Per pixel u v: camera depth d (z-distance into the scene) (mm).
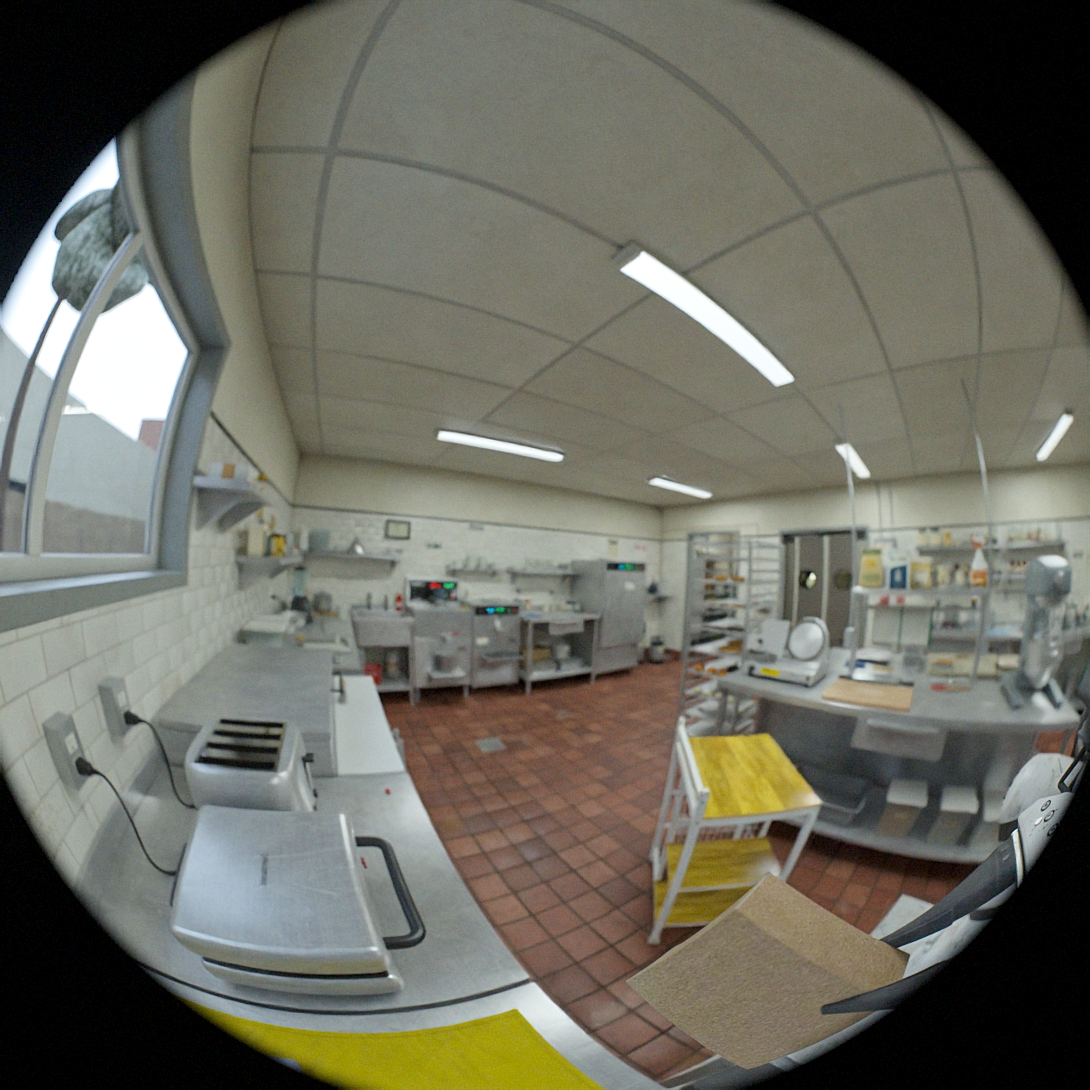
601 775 2199
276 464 2214
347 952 164
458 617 3665
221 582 1201
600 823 1644
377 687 3137
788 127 296
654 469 3756
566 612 4525
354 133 408
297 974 115
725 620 2816
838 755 1492
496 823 1626
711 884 773
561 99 386
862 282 738
